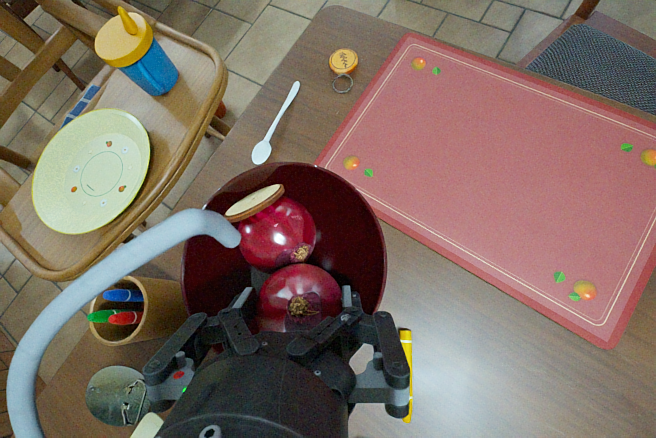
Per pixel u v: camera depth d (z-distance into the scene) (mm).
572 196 309
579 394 269
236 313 199
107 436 331
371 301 251
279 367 111
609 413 261
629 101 592
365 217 272
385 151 358
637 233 289
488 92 355
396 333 167
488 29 1228
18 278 1307
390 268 327
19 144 1525
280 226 254
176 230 59
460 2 1287
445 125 353
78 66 1602
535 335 287
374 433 288
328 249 318
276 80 420
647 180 300
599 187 306
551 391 273
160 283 322
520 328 290
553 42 673
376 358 148
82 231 379
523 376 280
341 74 396
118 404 336
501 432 271
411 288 318
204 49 444
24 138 1530
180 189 1281
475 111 351
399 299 317
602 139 318
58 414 348
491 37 1216
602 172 310
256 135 401
